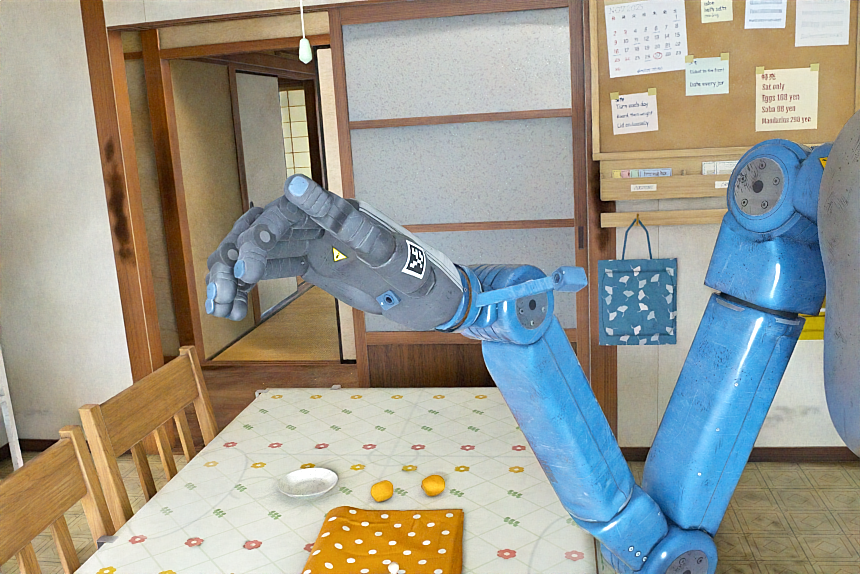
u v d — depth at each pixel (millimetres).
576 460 817
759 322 869
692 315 2751
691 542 910
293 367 4318
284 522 1211
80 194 3026
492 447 1443
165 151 4197
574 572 1031
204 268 4589
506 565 1058
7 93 2982
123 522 1405
